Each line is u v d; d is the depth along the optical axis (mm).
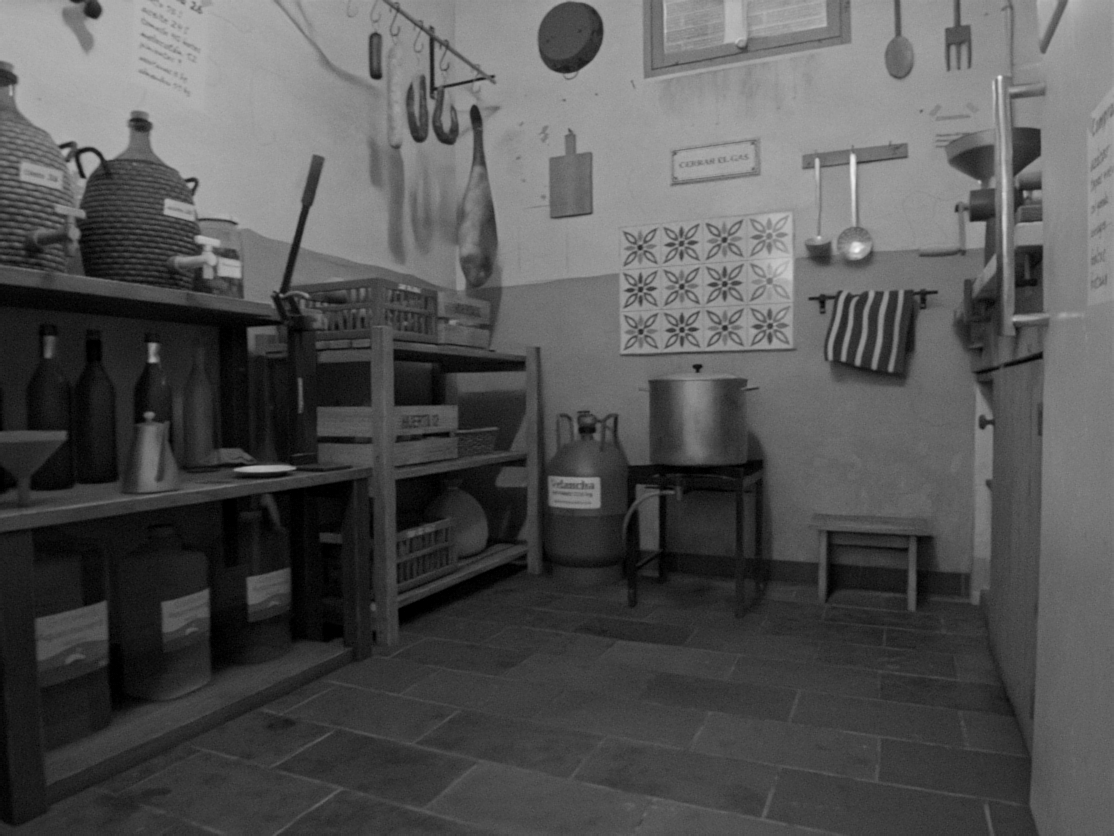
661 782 1180
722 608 2170
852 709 1445
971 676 1597
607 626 2012
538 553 2628
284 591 1683
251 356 2003
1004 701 1458
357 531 1731
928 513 2282
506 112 2837
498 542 2904
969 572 2238
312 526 1812
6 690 1020
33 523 1054
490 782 1185
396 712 1458
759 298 2461
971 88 2191
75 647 1225
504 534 2896
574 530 2420
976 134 1535
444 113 2857
